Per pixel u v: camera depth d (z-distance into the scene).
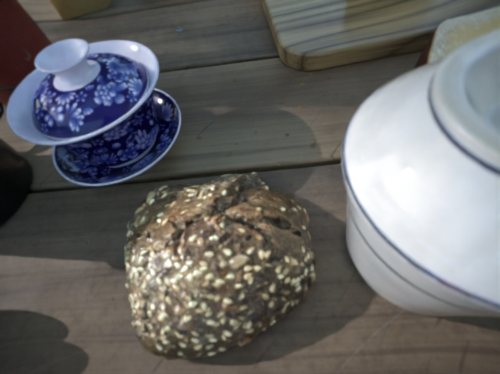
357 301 0.162
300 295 0.152
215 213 0.157
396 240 0.094
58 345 0.169
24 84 0.200
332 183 0.202
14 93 0.194
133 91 0.183
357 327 0.155
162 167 0.228
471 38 0.199
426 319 0.153
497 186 0.076
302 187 0.204
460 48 0.095
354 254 0.155
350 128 0.119
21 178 0.224
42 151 0.254
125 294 0.180
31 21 0.272
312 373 0.147
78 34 0.352
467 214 0.080
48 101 0.176
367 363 0.146
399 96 0.104
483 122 0.079
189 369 0.155
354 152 0.110
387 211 0.095
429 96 0.092
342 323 0.157
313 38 0.260
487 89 0.096
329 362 0.149
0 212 0.212
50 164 0.245
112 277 0.186
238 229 0.147
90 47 0.215
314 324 0.158
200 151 0.232
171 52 0.308
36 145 0.259
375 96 0.119
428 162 0.087
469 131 0.078
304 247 0.159
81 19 0.371
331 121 0.232
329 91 0.249
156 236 0.157
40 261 0.199
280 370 0.149
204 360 0.156
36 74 0.205
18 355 0.169
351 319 0.158
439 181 0.084
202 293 0.137
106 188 0.224
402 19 0.260
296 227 0.166
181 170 0.225
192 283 0.138
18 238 0.210
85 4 0.368
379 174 0.098
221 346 0.144
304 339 0.155
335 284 0.168
